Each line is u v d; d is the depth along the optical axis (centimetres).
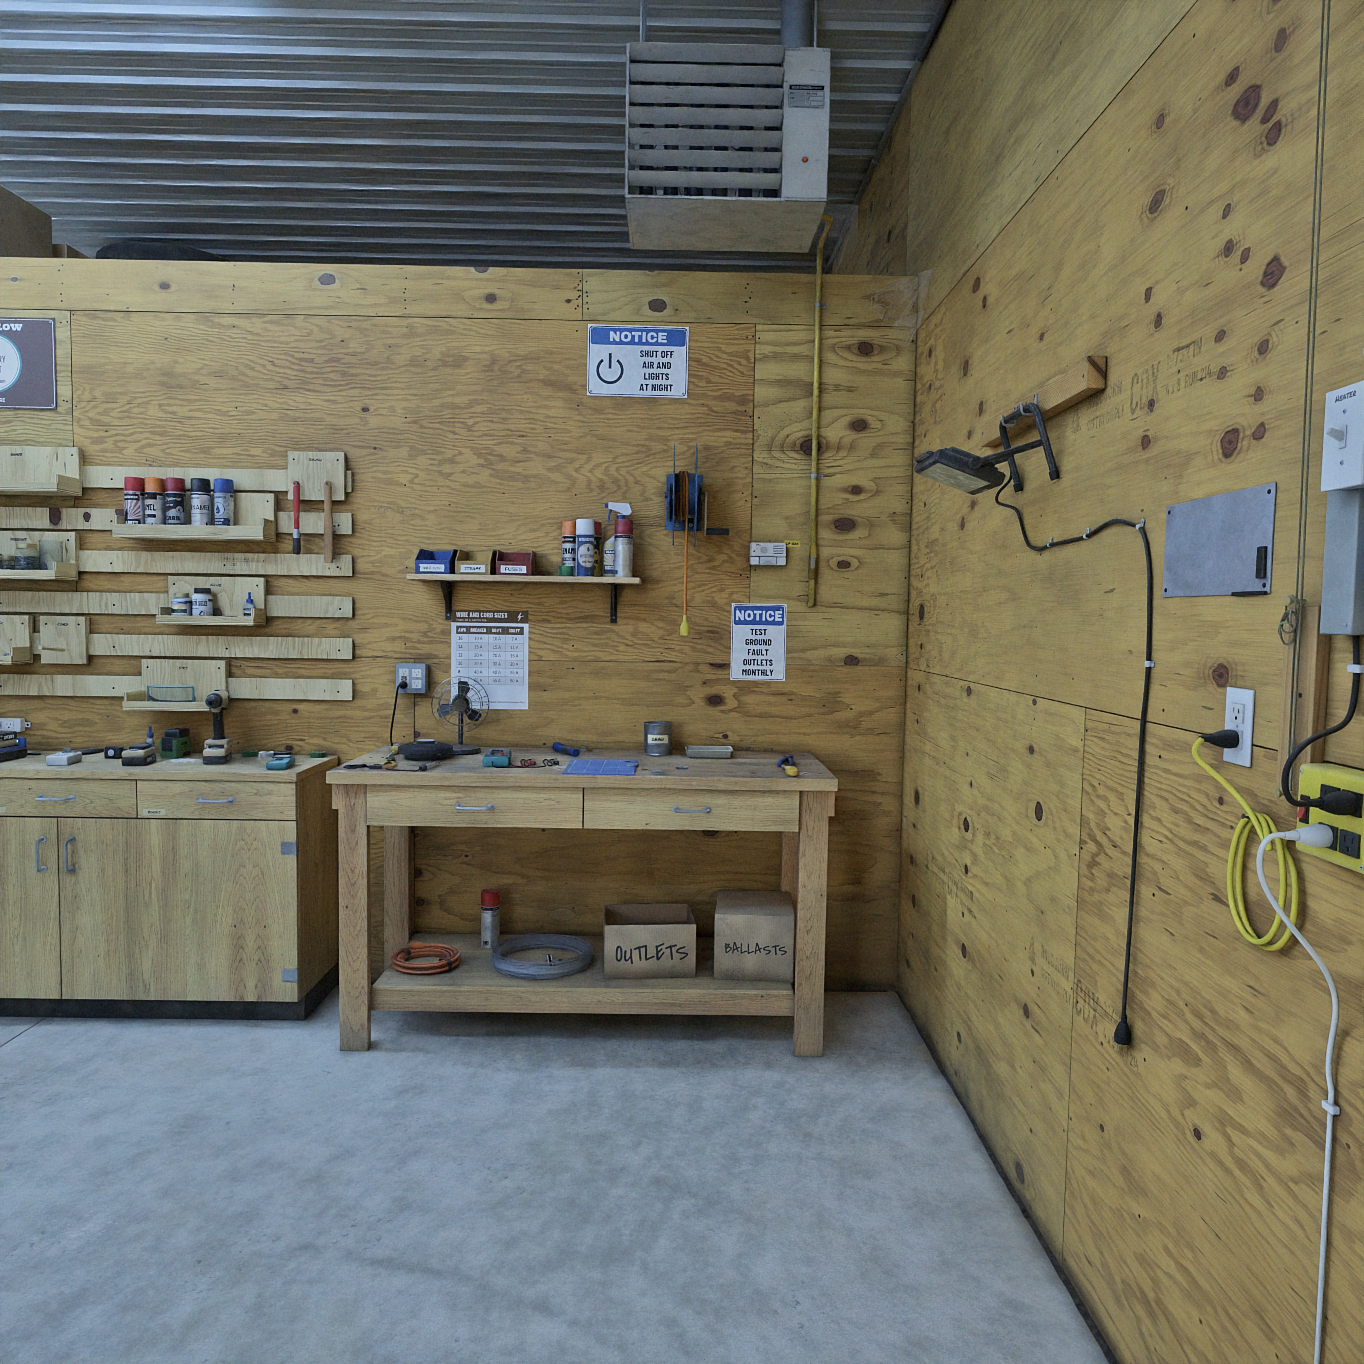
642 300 358.1
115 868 328.7
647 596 364.8
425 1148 260.0
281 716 366.3
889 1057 318.7
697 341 359.2
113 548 361.8
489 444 360.8
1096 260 205.2
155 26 347.3
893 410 361.5
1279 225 142.6
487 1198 238.3
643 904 351.1
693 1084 298.1
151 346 357.4
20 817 327.3
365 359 358.4
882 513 363.8
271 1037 325.8
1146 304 182.9
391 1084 294.9
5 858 328.1
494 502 362.1
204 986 331.4
